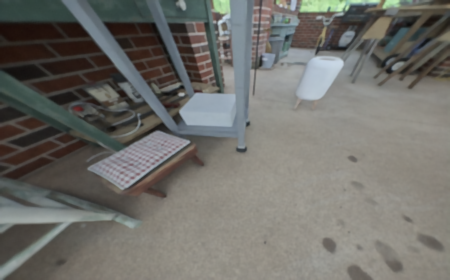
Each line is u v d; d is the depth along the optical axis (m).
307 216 0.520
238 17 0.248
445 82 1.688
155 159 0.439
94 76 0.713
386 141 0.848
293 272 0.403
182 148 0.515
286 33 2.256
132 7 0.432
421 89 1.511
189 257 0.429
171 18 0.547
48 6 0.309
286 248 0.446
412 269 0.408
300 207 0.545
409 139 0.863
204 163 0.717
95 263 0.419
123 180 0.385
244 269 0.408
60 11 0.325
